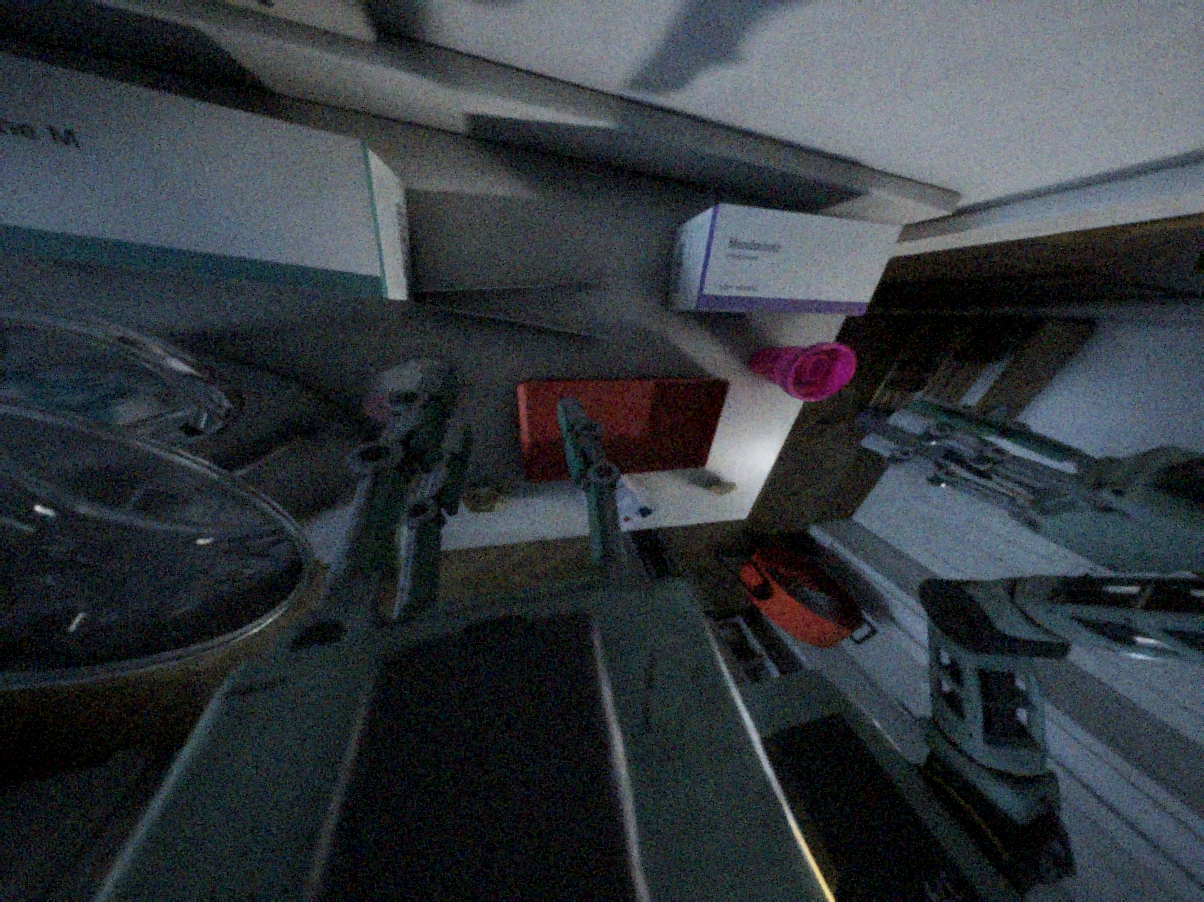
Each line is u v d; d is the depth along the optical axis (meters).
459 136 0.237
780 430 0.490
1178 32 0.136
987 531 1.712
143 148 0.165
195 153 0.170
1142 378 1.093
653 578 0.835
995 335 1.313
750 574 1.927
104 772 1.737
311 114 0.215
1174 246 0.385
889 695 2.176
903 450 0.292
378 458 0.093
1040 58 0.154
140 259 0.186
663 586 0.073
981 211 0.324
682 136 0.223
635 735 0.052
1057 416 1.270
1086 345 1.204
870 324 1.498
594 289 0.317
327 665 0.053
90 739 1.742
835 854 0.322
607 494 0.125
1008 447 1.400
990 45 0.150
